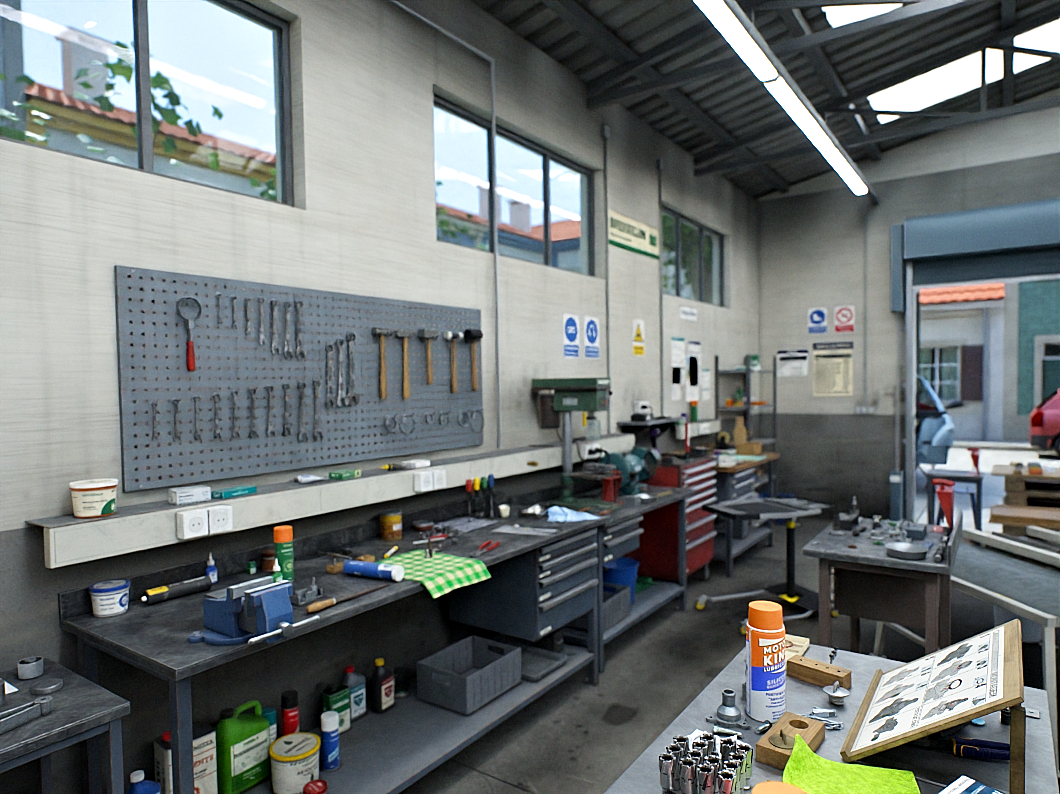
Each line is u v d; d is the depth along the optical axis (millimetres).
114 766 1757
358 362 3083
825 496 7748
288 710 2641
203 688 2520
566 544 3315
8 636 2026
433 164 3504
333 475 2849
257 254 2687
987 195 6768
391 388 3250
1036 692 1614
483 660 3396
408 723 2895
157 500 2378
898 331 7195
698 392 6525
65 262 2141
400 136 3313
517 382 4118
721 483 5595
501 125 4083
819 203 7664
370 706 3054
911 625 2914
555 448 4138
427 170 3468
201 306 2482
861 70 5447
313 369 2884
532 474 4255
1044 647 2786
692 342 6389
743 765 1215
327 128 2958
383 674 2993
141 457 2314
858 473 7541
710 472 5314
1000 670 1319
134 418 2294
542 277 4330
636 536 4121
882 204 7303
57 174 2121
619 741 3052
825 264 7653
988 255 6709
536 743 3047
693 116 5540
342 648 3046
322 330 2920
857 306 7482
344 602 2240
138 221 2319
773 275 7983
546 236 4532
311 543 2889
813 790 1238
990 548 3881
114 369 2261
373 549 2954
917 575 2632
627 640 4236
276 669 2771
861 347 7475
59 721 1674
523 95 4146
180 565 2434
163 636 1960
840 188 7534
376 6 3181
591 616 3611
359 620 3125
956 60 5216
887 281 7304
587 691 3549
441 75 3548
